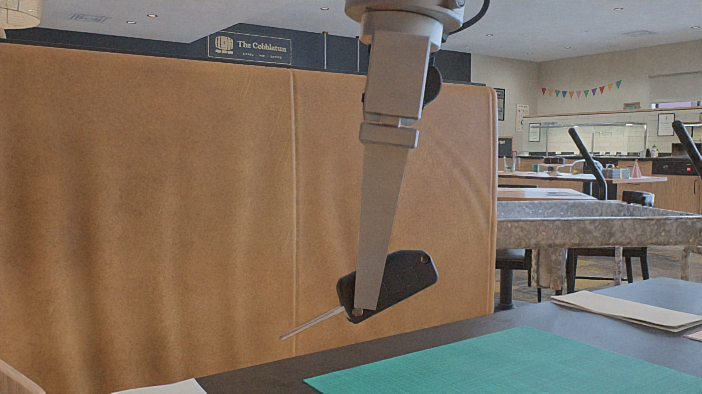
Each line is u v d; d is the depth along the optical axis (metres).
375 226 0.381
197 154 1.120
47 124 0.977
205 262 1.140
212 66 1.139
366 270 0.386
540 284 2.140
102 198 1.027
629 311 0.933
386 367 0.697
